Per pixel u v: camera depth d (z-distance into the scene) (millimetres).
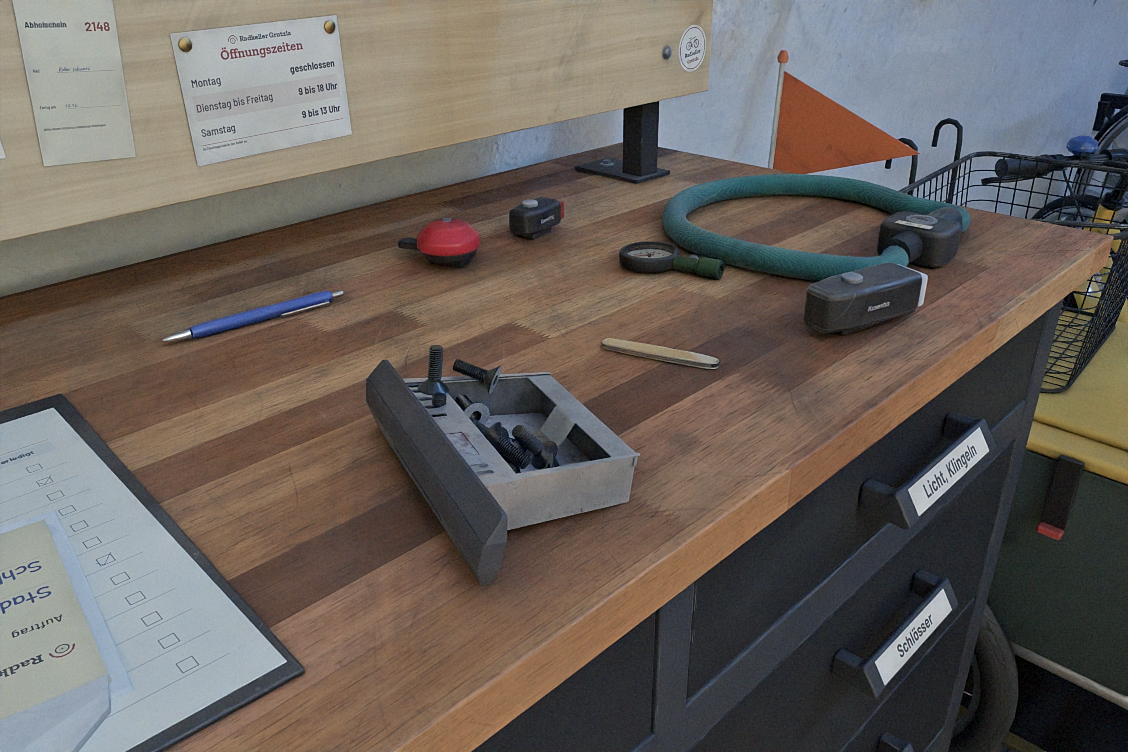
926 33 1890
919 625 758
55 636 374
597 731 487
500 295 726
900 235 757
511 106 840
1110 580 1082
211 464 504
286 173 700
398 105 753
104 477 487
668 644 512
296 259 809
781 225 881
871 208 929
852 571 693
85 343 652
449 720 346
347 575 417
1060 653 1166
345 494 476
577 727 471
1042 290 731
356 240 855
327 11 682
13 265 788
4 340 658
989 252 805
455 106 795
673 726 551
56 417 547
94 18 572
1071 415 1098
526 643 377
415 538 442
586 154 1155
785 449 512
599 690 475
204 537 444
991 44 2136
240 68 648
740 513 468
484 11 785
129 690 351
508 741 429
